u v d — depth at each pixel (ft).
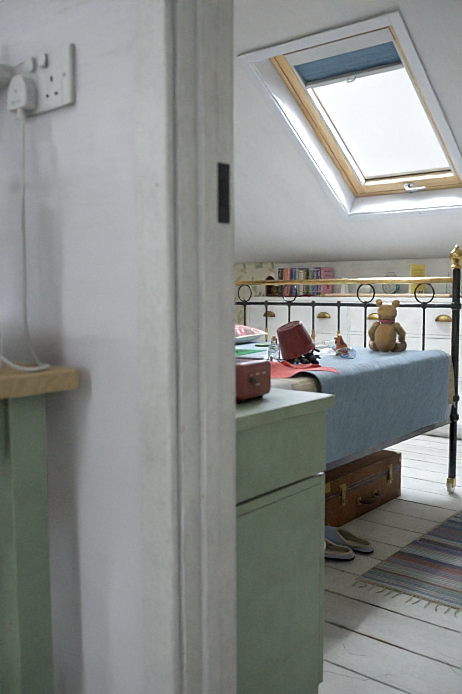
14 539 3.107
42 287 3.472
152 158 2.826
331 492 7.871
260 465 3.793
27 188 3.501
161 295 2.844
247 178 13.836
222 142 3.000
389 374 7.661
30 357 3.581
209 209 2.903
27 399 3.122
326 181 12.933
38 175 3.433
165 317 2.837
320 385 6.727
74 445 3.386
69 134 3.254
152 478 2.953
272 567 3.930
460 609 5.915
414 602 6.070
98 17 3.069
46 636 3.262
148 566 3.009
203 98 2.841
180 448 2.908
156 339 2.881
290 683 4.136
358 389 7.151
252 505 3.755
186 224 2.853
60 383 3.119
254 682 3.852
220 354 3.059
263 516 3.838
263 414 3.725
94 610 3.373
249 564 3.761
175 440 2.894
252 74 11.214
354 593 6.289
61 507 3.492
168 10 2.740
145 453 2.972
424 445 12.242
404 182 12.784
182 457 2.905
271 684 3.982
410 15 9.231
